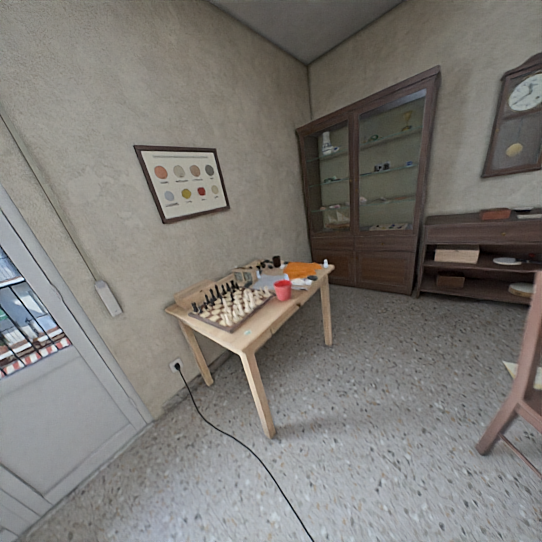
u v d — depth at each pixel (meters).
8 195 0.830
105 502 1.040
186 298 1.231
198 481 1.048
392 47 1.803
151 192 1.199
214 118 1.468
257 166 1.856
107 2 0.967
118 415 1.253
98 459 1.186
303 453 1.073
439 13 1.575
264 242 2.058
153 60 1.138
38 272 0.919
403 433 1.071
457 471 0.904
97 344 1.118
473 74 1.591
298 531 0.832
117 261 1.119
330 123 1.985
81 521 0.989
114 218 1.086
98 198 1.026
